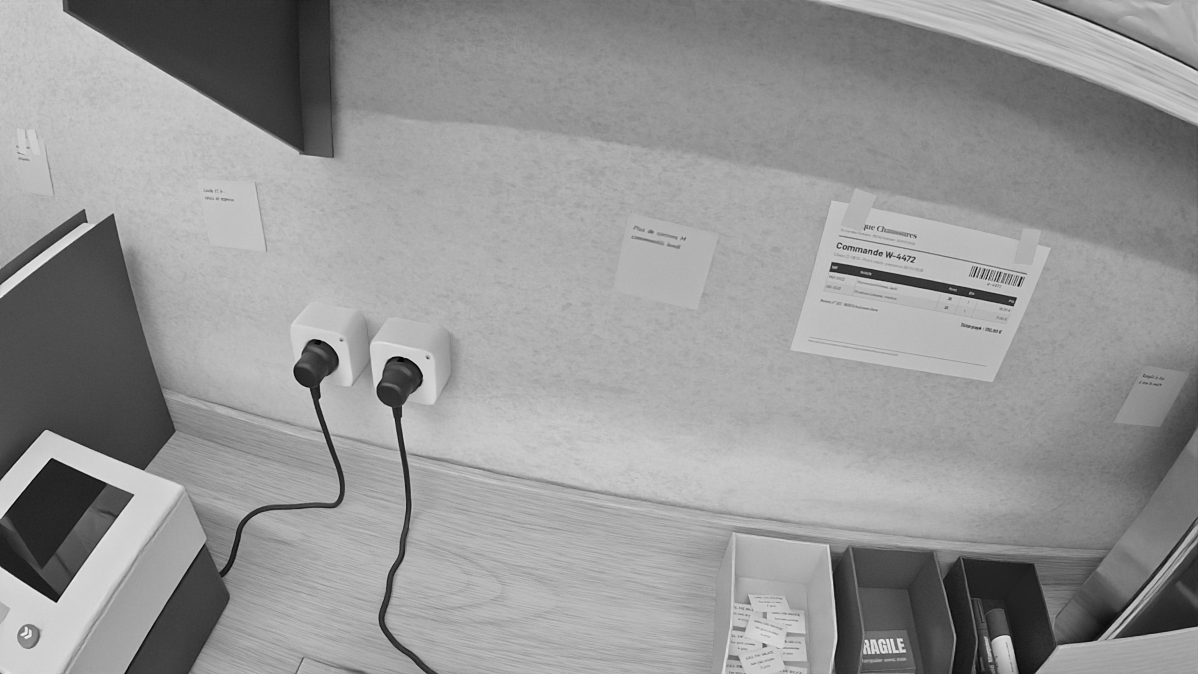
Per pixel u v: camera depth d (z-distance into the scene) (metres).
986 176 0.499
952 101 0.474
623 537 0.741
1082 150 0.469
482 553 0.711
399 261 0.626
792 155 0.520
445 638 0.616
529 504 0.735
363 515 0.731
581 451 0.716
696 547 0.734
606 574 0.707
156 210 0.638
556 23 0.493
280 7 0.468
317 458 0.756
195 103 0.566
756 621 0.652
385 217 0.603
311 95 0.533
